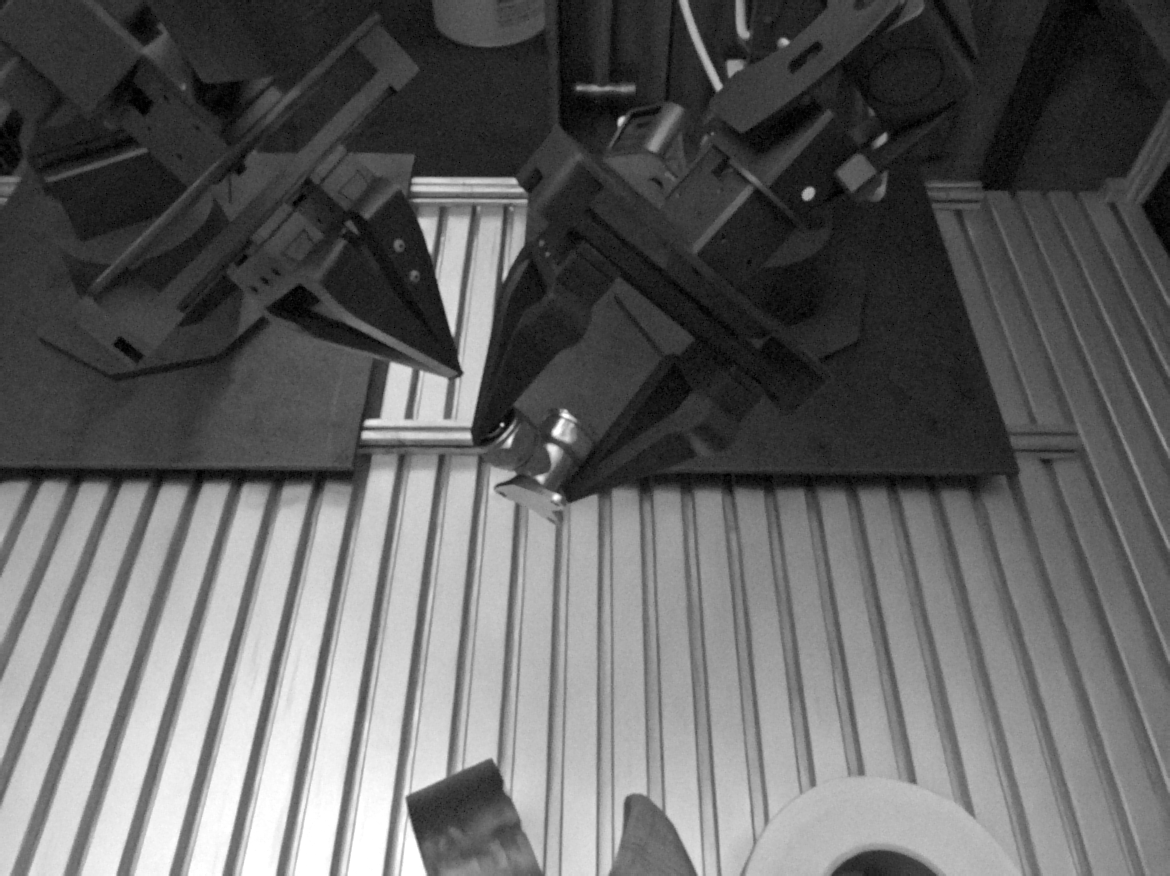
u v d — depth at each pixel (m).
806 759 0.594
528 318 0.334
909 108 0.342
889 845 0.501
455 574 0.662
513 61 2.446
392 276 0.340
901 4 0.310
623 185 0.357
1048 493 0.703
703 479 0.712
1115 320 0.814
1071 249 0.876
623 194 0.317
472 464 0.721
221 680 0.615
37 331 0.772
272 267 0.315
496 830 0.436
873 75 0.330
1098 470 0.716
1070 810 0.567
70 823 0.559
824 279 0.795
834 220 0.855
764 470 0.686
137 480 0.712
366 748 0.587
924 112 0.343
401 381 0.772
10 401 0.726
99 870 0.543
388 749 0.586
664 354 0.743
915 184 0.887
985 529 0.695
